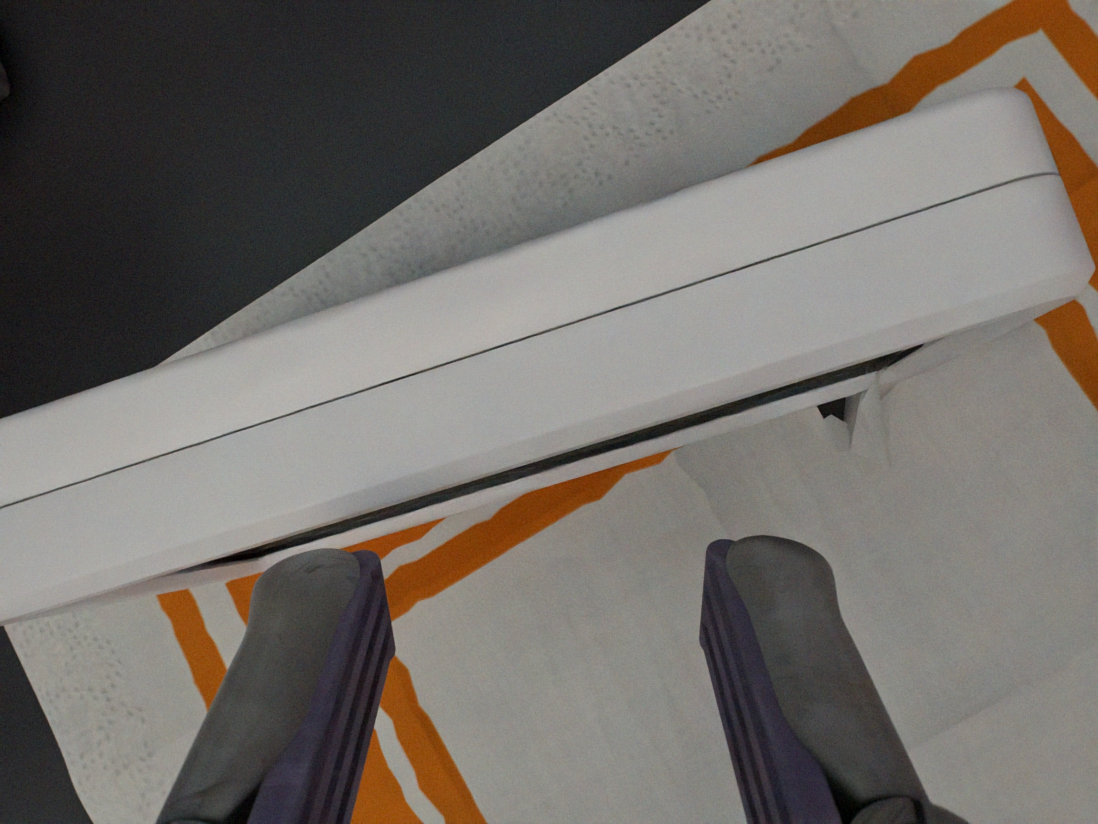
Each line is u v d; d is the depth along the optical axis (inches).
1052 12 7.26
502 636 7.51
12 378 8.48
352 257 8.01
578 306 4.22
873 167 4.06
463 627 7.56
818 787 2.66
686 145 7.63
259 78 8.35
